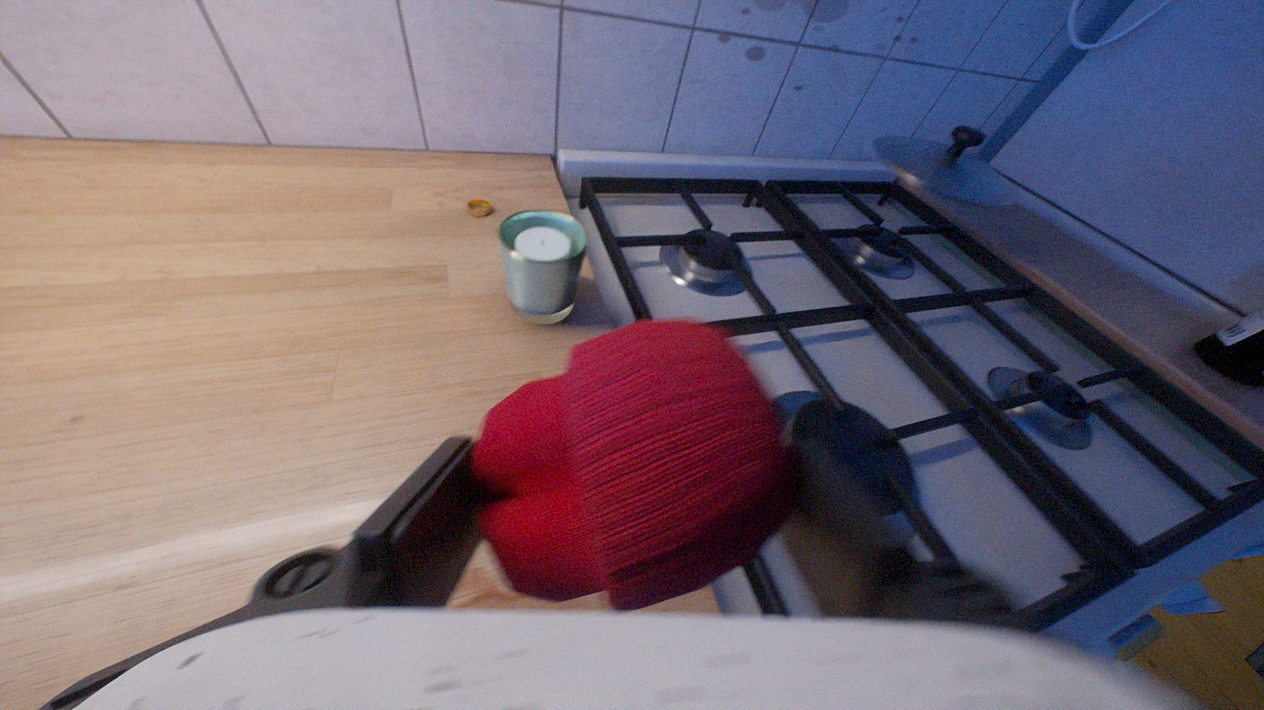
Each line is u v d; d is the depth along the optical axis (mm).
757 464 83
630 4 404
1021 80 630
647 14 415
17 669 151
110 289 265
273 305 279
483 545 205
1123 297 518
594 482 80
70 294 257
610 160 495
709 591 209
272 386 241
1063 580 291
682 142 539
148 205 322
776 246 530
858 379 392
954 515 311
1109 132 585
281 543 190
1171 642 1124
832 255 477
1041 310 493
